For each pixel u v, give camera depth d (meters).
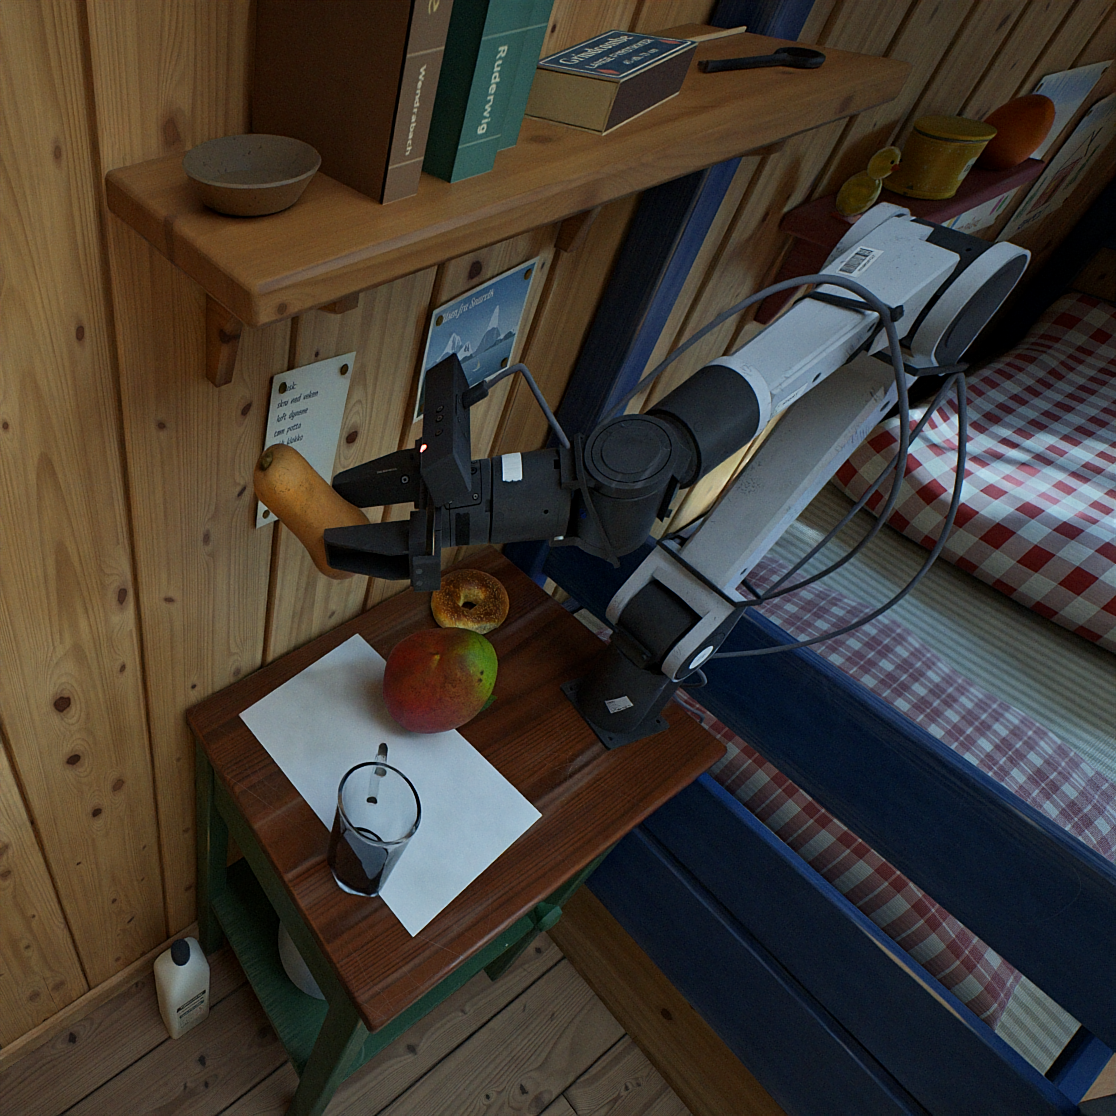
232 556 0.696
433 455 0.446
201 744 0.782
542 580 0.997
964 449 0.491
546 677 0.806
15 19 0.351
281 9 0.378
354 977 0.612
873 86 0.466
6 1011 1.070
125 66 0.389
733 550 0.602
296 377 0.591
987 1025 0.679
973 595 1.184
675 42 0.440
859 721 0.677
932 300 0.442
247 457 0.624
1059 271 1.566
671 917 0.964
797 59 0.479
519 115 0.395
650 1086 1.123
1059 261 1.562
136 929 1.145
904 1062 0.745
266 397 0.594
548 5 0.362
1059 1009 0.792
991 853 0.618
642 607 0.671
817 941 0.788
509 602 0.882
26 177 0.396
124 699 0.747
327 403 0.630
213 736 0.775
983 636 1.129
